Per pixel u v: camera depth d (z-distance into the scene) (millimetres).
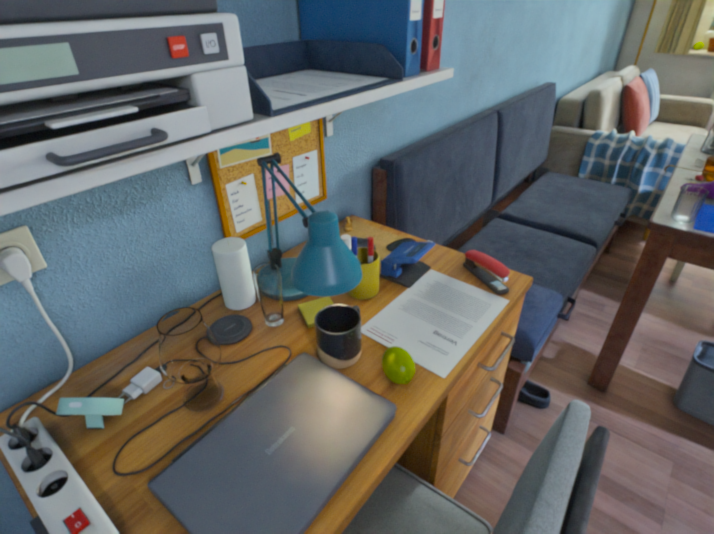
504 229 1886
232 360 828
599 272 2347
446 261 1114
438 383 770
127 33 413
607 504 1297
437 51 896
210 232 966
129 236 821
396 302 970
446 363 809
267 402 710
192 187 892
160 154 480
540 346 1387
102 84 412
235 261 892
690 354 1815
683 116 3284
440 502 865
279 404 706
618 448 1453
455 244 2008
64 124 380
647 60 3696
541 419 1556
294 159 1083
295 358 808
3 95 357
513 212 2036
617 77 2860
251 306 969
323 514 581
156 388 772
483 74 1790
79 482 584
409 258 983
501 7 1714
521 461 1420
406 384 769
